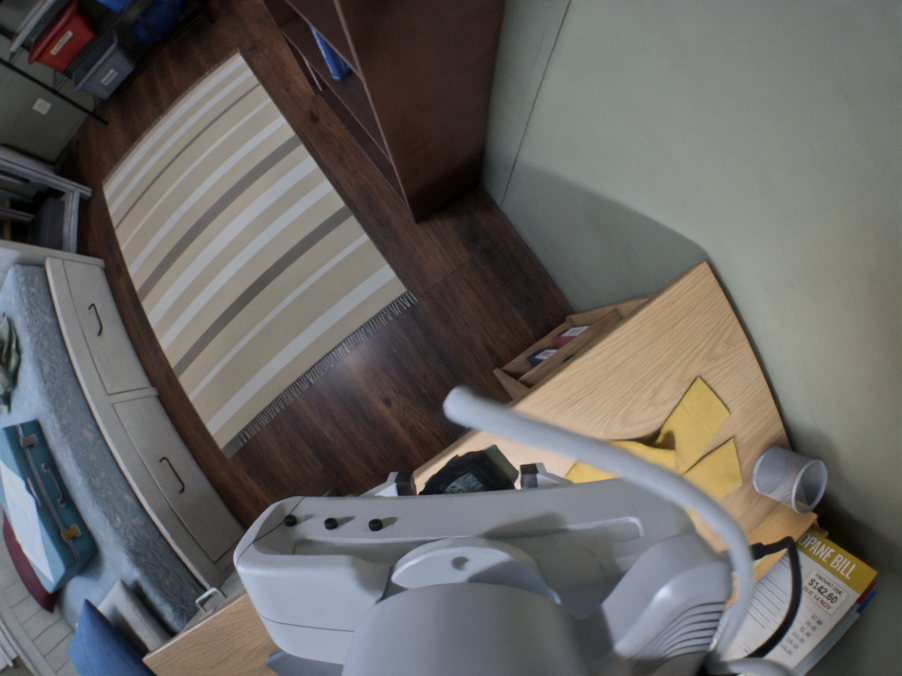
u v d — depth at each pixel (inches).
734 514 19.63
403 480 8.37
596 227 28.16
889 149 5.58
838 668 11.50
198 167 39.89
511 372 44.82
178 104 37.62
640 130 16.17
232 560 39.04
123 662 17.30
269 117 40.35
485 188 44.46
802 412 18.00
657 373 18.23
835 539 19.36
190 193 40.24
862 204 7.95
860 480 14.77
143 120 37.02
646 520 5.62
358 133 39.68
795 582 4.26
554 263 42.35
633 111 15.47
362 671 2.66
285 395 44.95
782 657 12.31
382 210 43.86
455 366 46.55
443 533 5.74
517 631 3.01
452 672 2.46
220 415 44.03
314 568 4.24
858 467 14.63
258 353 43.86
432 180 35.21
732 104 10.30
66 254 30.03
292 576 4.18
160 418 40.74
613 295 34.07
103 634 17.22
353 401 45.84
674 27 9.37
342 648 4.50
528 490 6.98
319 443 45.92
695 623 2.96
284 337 44.03
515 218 43.10
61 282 28.30
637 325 17.90
